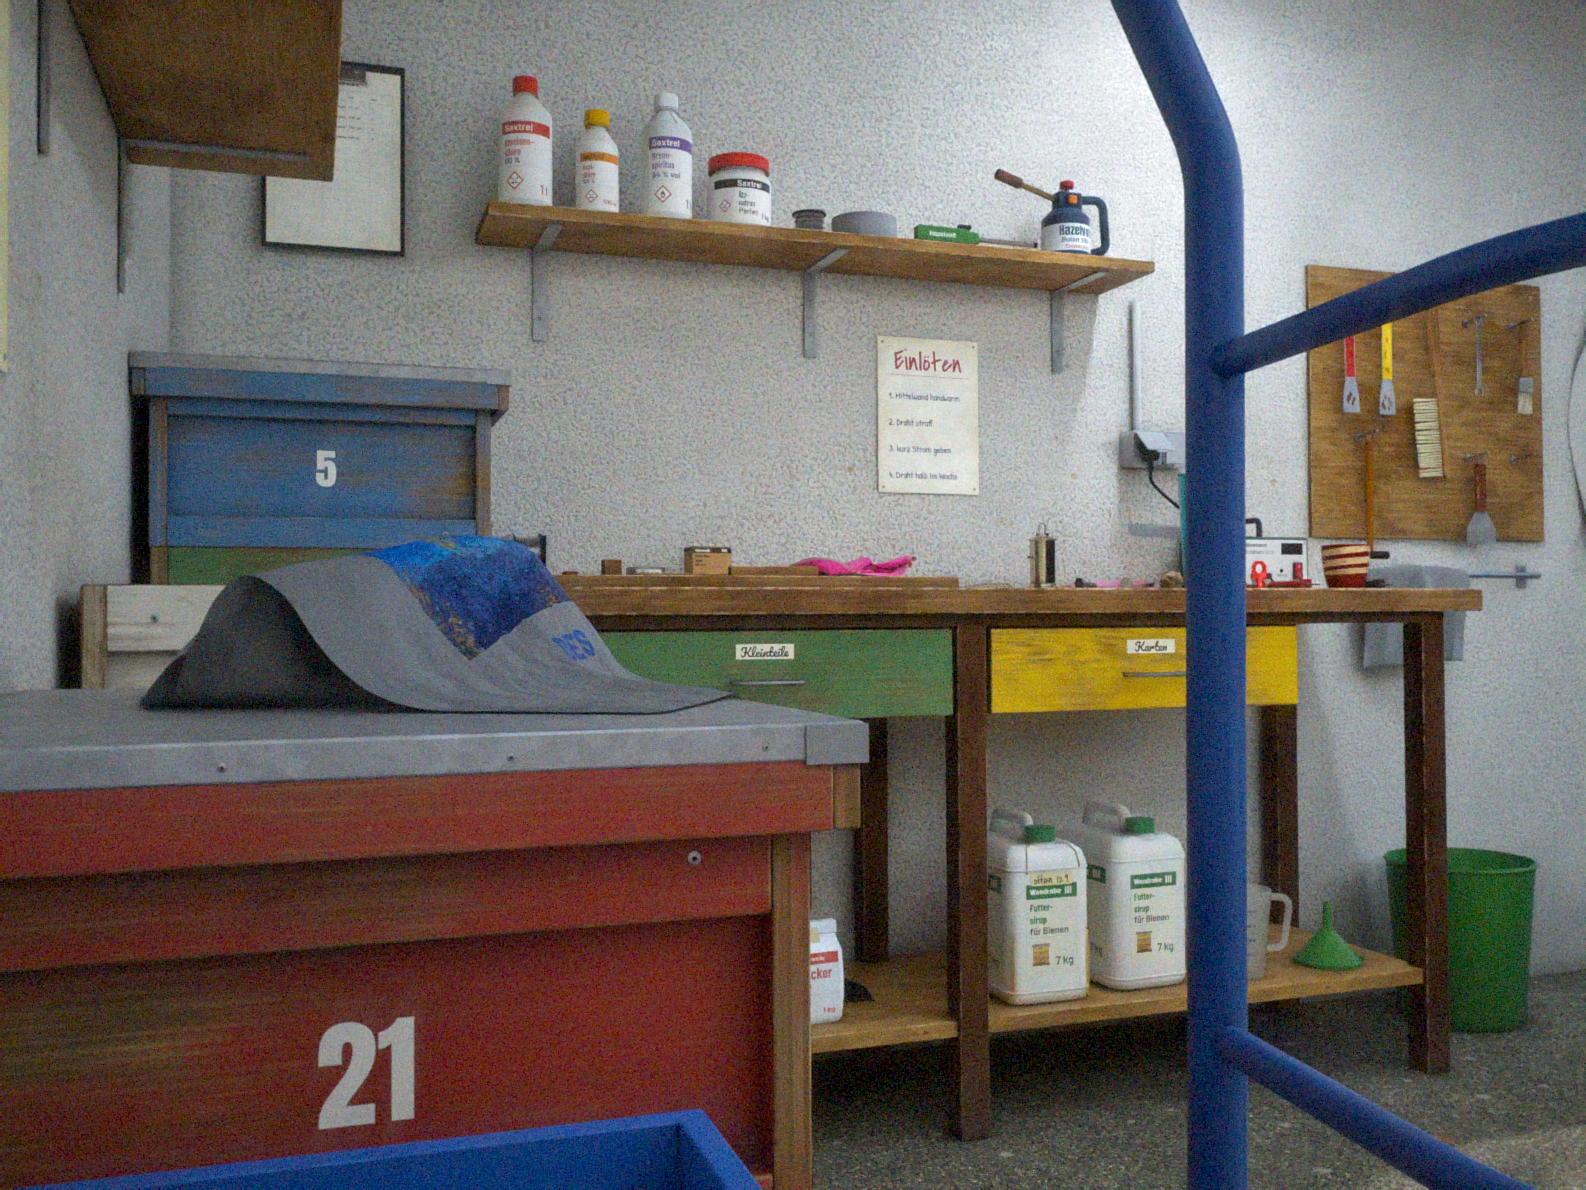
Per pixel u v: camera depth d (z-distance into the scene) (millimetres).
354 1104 649
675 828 662
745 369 2601
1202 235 604
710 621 2082
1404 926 2841
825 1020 2205
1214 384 601
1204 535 601
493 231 2358
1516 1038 2718
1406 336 3092
